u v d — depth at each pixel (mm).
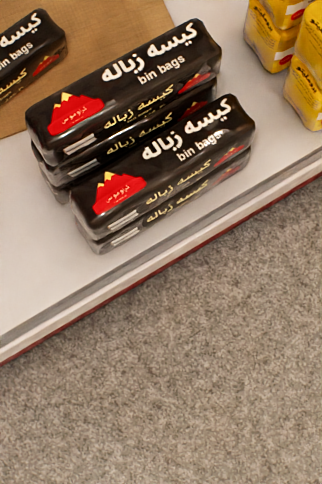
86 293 977
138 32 1041
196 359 1084
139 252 973
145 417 1065
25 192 990
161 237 978
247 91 1025
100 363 1081
